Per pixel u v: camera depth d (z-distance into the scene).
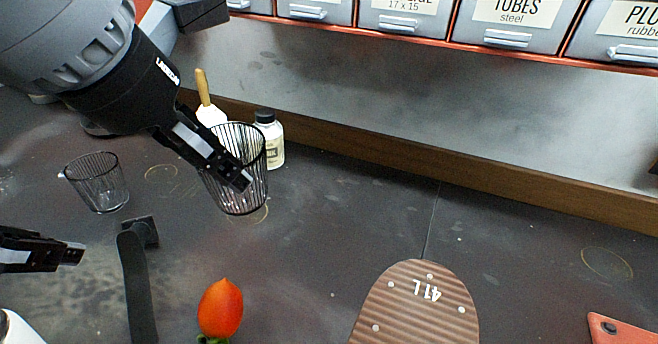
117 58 0.219
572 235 0.581
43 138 0.787
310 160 0.737
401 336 0.187
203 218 0.597
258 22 0.670
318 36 0.637
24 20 0.165
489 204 0.638
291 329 0.444
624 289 0.501
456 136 0.641
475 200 0.647
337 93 0.692
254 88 0.771
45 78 0.190
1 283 0.490
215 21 0.264
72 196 0.635
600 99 0.513
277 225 0.587
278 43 0.679
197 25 0.255
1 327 0.244
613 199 0.572
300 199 0.640
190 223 0.587
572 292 0.494
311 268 0.519
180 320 0.450
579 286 0.502
